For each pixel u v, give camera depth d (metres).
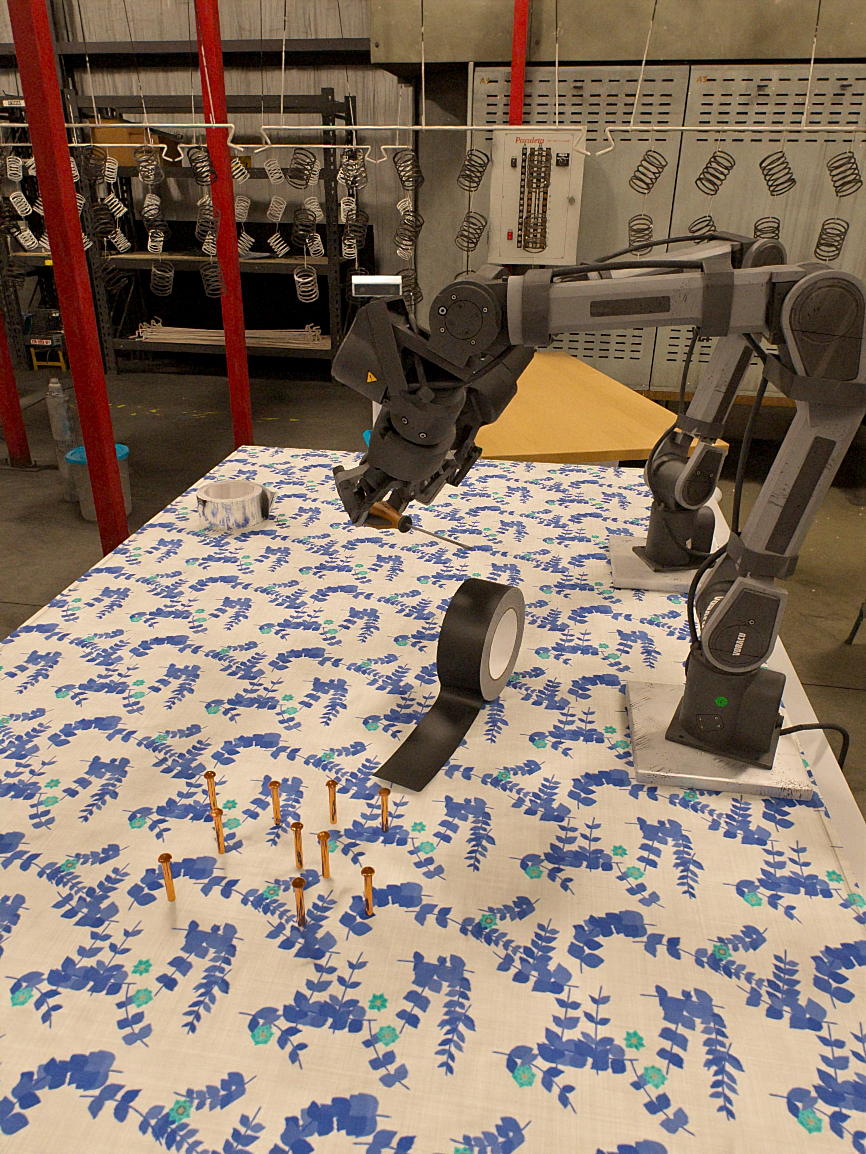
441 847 0.699
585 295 0.656
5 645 0.990
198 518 1.363
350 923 0.627
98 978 0.581
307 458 1.660
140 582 1.147
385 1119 0.496
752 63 3.475
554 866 0.681
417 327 0.717
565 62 3.592
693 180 3.659
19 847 0.694
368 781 0.774
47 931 0.617
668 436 1.148
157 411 5.515
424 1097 0.509
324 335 6.601
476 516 1.385
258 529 1.324
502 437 2.034
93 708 0.875
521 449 1.945
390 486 0.824
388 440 0.757
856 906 0.647
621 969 0.593
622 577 1.143
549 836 0.712
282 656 0.974
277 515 1.379
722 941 0.616
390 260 6.587
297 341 6.296
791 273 0.621
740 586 0.717
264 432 5.091
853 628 2.795
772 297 0.638
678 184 3.676
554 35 3.539
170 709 0.875
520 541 1.291
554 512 1.406
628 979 0.585
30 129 2.411
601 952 0.606
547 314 0.662
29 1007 0.561
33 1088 0.511
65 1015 0.556
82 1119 0.495
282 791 0.760
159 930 0.619
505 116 3.684
